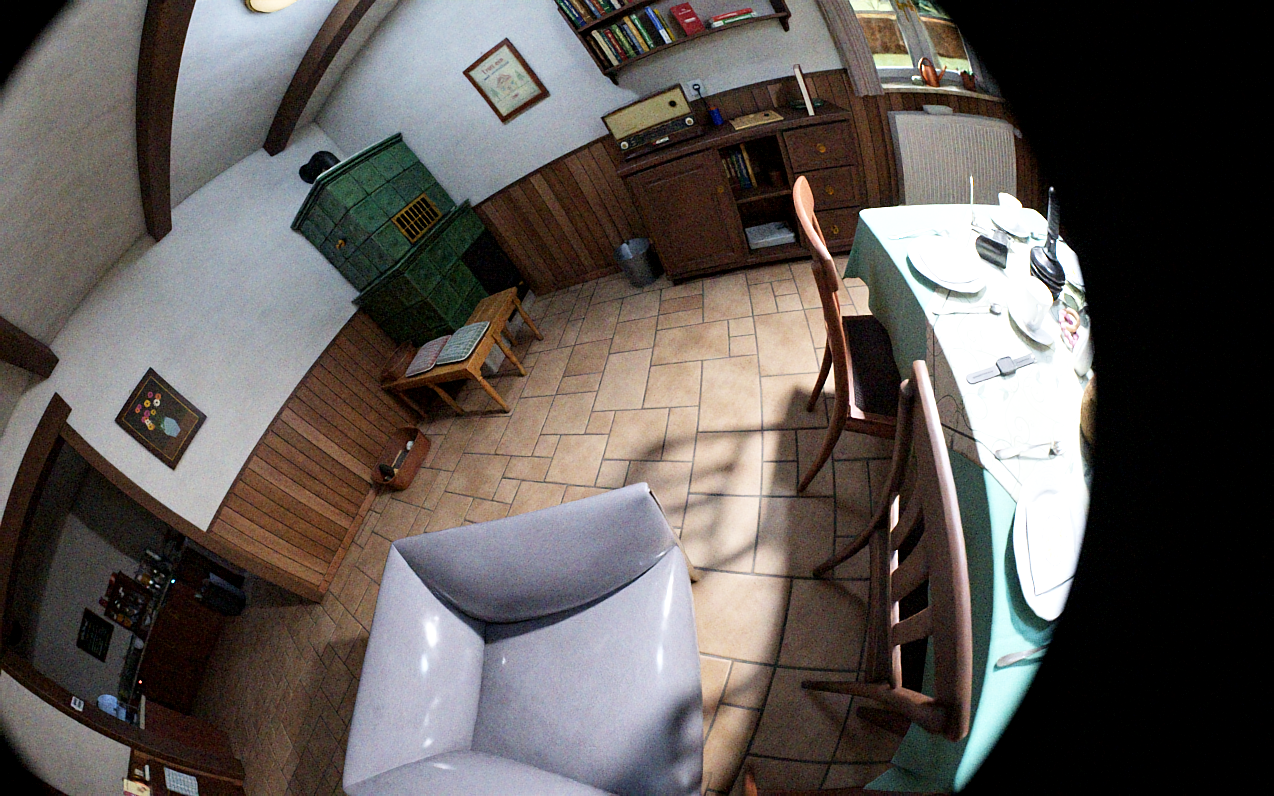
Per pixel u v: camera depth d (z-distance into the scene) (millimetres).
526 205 2261
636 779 380
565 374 2062
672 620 585
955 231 238
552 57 1300
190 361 1578
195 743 1223
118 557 2377
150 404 1367
